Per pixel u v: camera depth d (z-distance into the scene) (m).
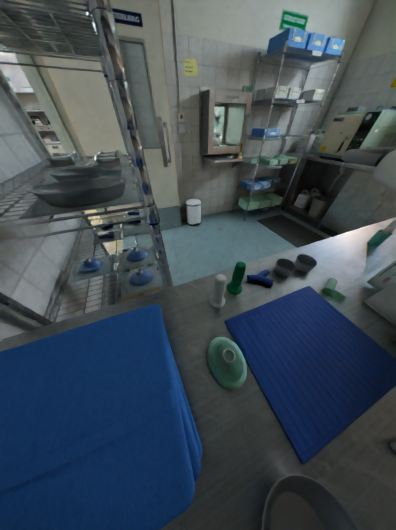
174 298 0.416
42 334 0.345
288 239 2.184
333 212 2.094
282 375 0.287
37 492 0.148
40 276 0.521
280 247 2.051
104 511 0.141
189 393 0.270
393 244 0.602
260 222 2.552
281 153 2.450
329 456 0.220
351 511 0.189
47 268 0.565
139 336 0.257
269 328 0.352
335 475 0.208
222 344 0.330
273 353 0.314
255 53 1.601
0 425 0.181
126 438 0.174
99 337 0.254
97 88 1.248
